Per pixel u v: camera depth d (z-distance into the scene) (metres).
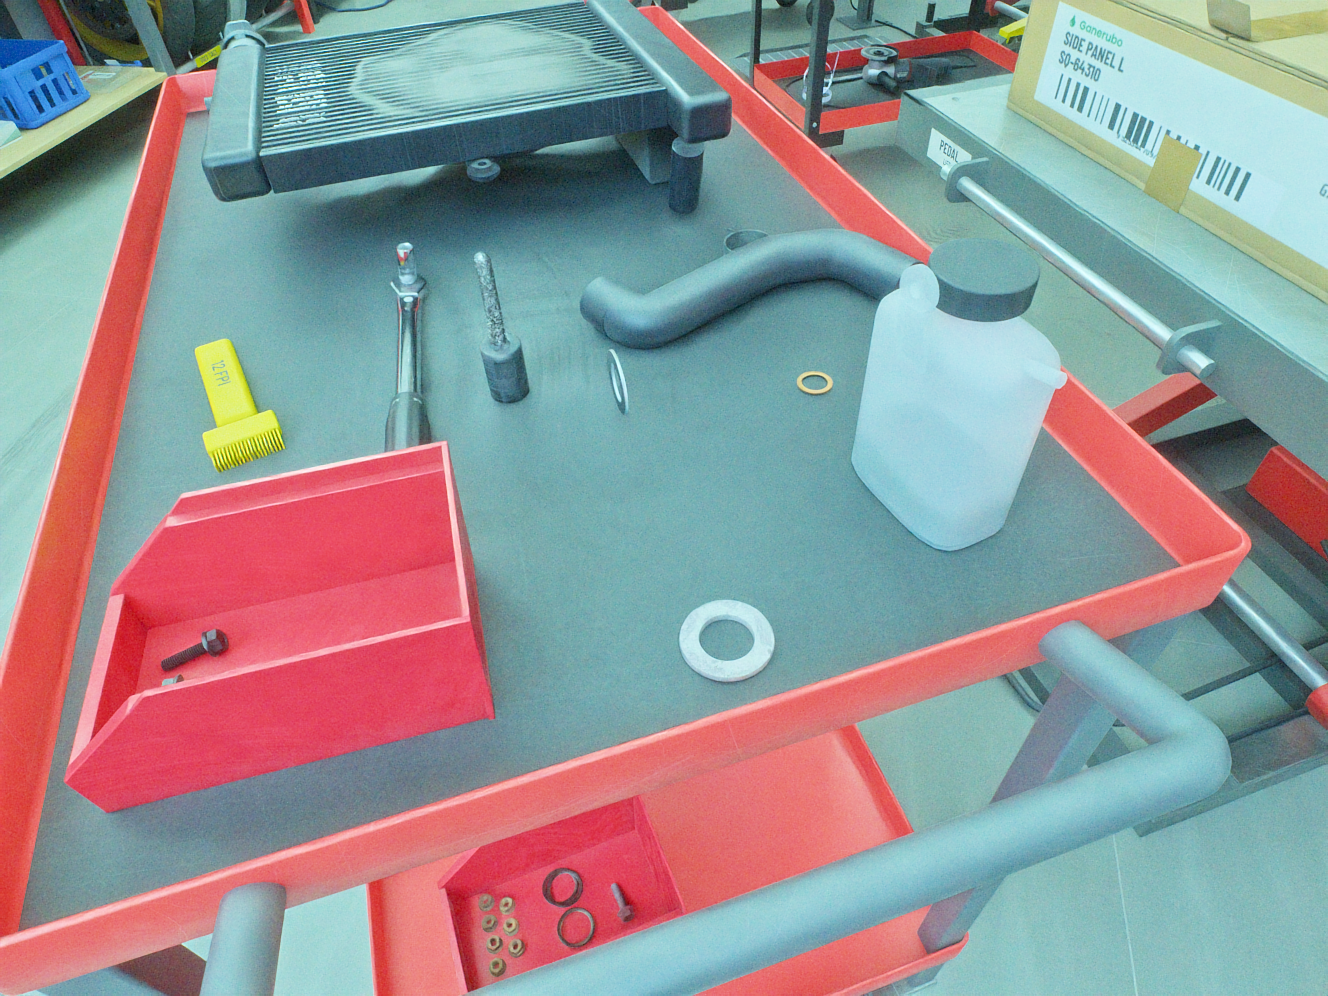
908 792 1.159
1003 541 0.423
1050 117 0.922
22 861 0.328
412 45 0.719
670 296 0.531
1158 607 0.378
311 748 0.344
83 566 0.435
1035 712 1.237
